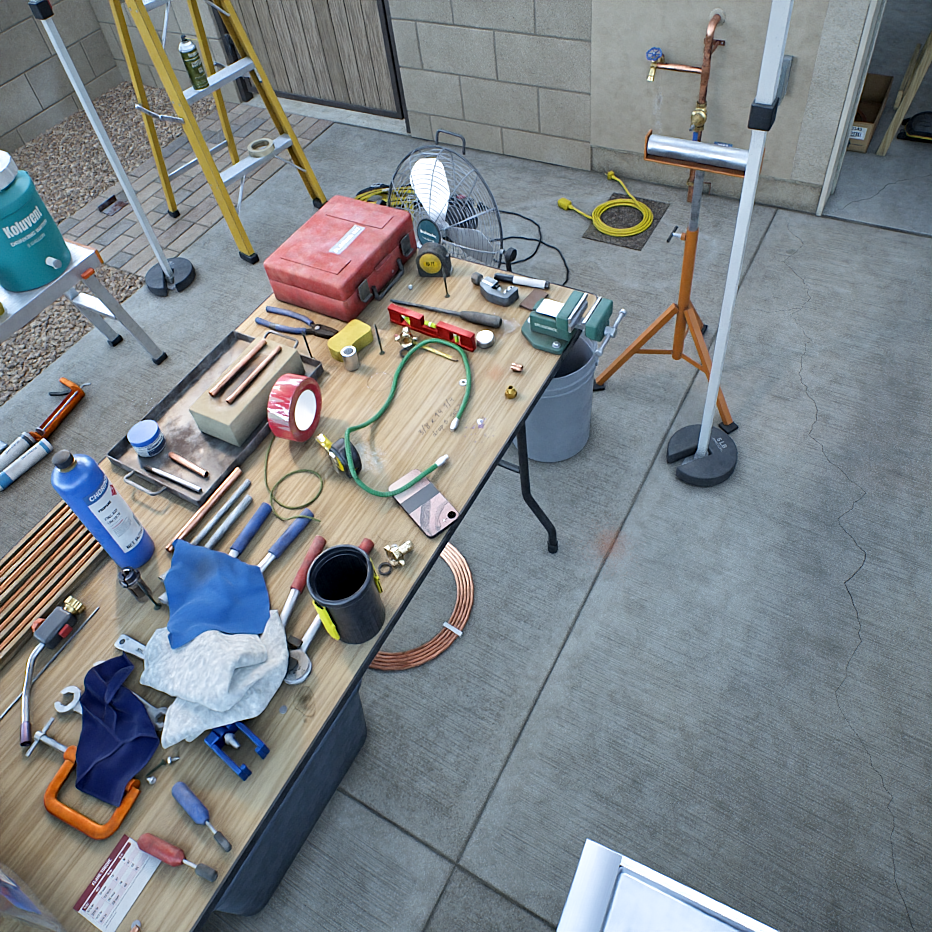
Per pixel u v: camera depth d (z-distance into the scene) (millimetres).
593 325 1492
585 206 3221
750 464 2266
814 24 2558
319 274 1679
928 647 1854
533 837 1688
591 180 3342
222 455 1504
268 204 3534
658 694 1859
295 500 1412
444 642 2004
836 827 1631
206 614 1237
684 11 2740
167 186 3425
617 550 2131
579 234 3099
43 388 2878
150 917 993
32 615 1298
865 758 1711
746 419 2377
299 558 1328
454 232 2531
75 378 2893
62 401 2775
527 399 1507
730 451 2247
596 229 3100
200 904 996
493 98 3398
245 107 4222
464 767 1802
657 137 1964
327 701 1154
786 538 2092
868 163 3177
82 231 3577
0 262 2289
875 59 3729
